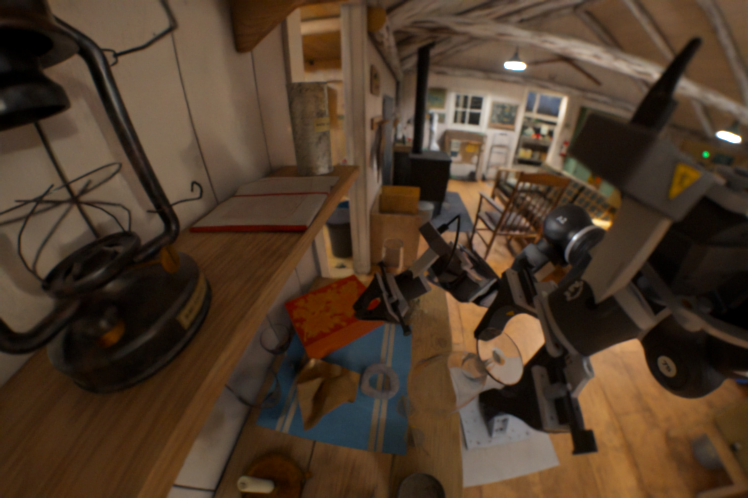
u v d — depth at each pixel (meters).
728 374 0.114
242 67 0.314
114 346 0.088
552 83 3.173
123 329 0.094
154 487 0.063
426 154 2.865
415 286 0.382
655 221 0.071
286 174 0.449
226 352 0.128
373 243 2.030
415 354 0.541
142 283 0.118
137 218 0.196
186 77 0.220
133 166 0.119
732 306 0.070
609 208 1.707
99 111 0.134
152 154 0.202
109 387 0.088
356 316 0.410
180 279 0.135
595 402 1.028
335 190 0.361
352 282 0.645
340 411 0.425
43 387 0.078
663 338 0.188
